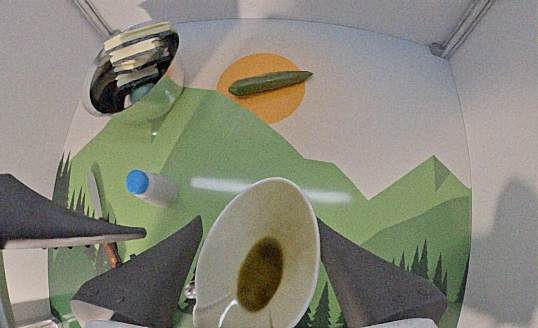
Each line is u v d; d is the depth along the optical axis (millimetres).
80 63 449
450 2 331
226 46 496
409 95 460
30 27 226
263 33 503
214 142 440
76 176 431
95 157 441
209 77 476
